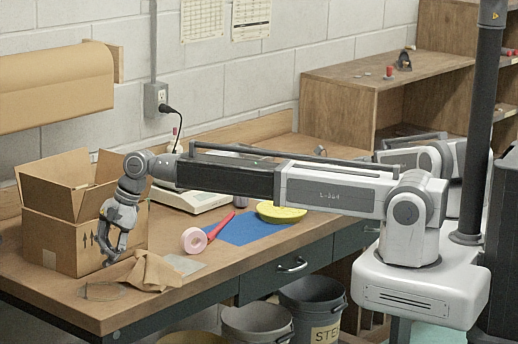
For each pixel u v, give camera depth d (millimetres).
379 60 4140
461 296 2039
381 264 2158
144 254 2527
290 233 2863
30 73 2649
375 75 3864
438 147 2410
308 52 3886
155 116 3232
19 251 2668
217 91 3518
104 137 3146
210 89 3487
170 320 2580
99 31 3032
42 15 2852
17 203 2907
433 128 4444
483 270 2149
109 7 3041
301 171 2193
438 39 4419
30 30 2836
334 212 2186
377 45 4259
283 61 3775
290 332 3325
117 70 2910
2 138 2840
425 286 2071
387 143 2713
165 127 3353
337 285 3658
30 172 2602
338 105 3788
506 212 2143
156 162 2300
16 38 2800
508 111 4480
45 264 2572
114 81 2929
